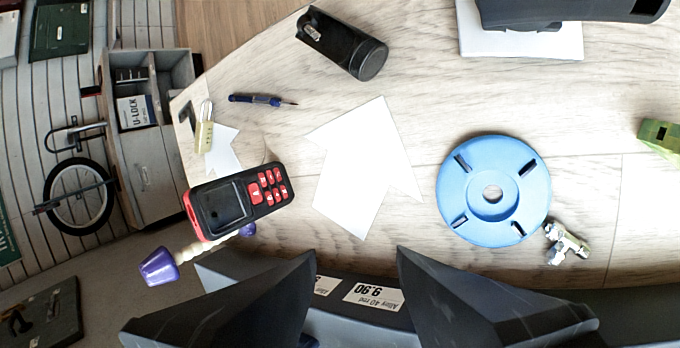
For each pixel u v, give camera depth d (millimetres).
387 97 202
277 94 264
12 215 640
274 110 273
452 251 211
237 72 288
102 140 1109
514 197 166
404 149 208
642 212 110
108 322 395
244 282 74
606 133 118
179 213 1482
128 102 1019
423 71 180
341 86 221
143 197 1049
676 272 91
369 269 268
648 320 85
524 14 53
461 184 180
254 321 59
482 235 182
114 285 576
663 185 96
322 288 257
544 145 148
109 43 1021
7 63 508
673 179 89
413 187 213
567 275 157
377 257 257
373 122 215
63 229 802
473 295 55
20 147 681
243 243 394
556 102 134
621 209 122
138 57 1053
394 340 184
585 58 112
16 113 638
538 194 151
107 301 485
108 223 1129
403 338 179
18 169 677
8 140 613
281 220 322
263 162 307
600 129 120
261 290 67
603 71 107
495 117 162
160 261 246
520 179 155
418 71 182
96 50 996
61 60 821
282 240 334
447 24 158
